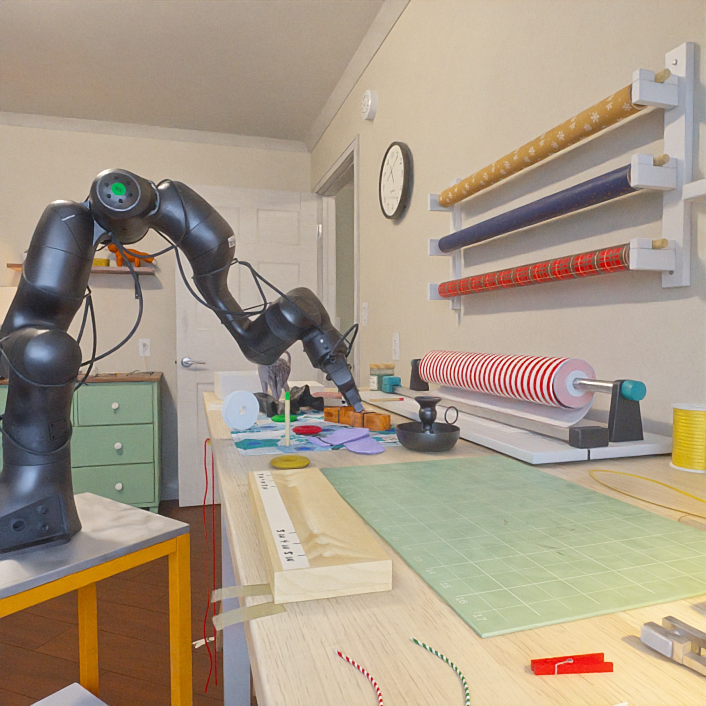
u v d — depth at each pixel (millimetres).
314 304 1188
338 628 362
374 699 291
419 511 594
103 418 3071
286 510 533
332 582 404
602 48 1116
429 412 928
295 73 2776
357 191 2729
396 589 418
